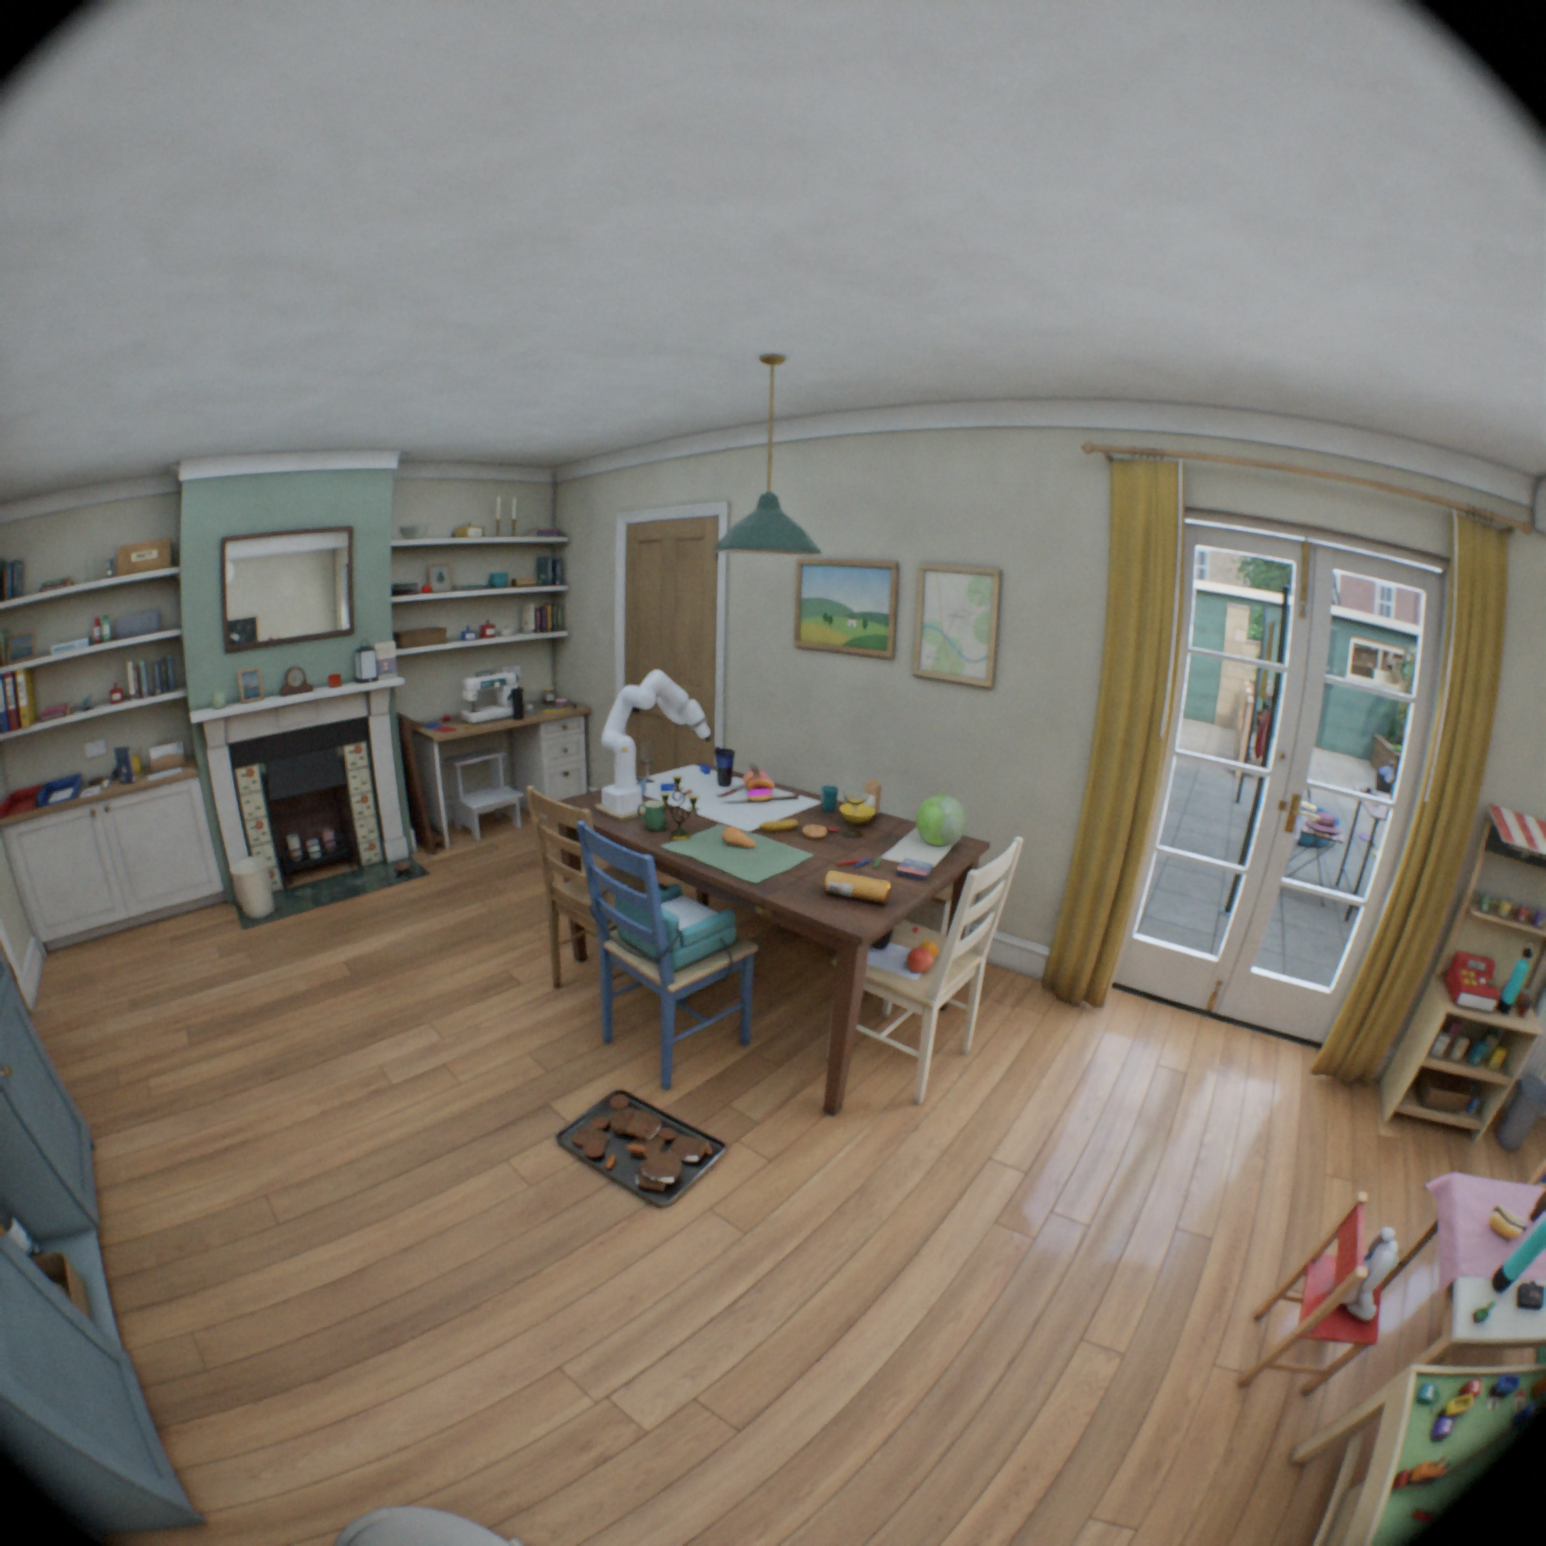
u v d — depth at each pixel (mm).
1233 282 880
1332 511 1568
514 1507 618
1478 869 1280
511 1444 788
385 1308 1077
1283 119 325
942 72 513
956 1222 1520
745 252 1226
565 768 4555
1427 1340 470
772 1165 1778
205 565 2497
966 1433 848
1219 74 307
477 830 4092
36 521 1760
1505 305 329
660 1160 1715
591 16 401
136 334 874
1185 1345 921
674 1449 845
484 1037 2275
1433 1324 505
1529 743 1104
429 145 641
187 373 1261
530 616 4391
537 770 4469
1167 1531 394
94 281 551
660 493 3747
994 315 1457
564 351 1904
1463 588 1177
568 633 4602
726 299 1523
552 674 4825
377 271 1073
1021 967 2795
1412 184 264
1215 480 1860
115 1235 869
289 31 235
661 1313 1236
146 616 2373
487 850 3981
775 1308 1266
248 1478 404
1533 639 1031
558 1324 1161
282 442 2426
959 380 2111
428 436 2924
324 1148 1564
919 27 417
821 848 2311
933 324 1599
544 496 4398
